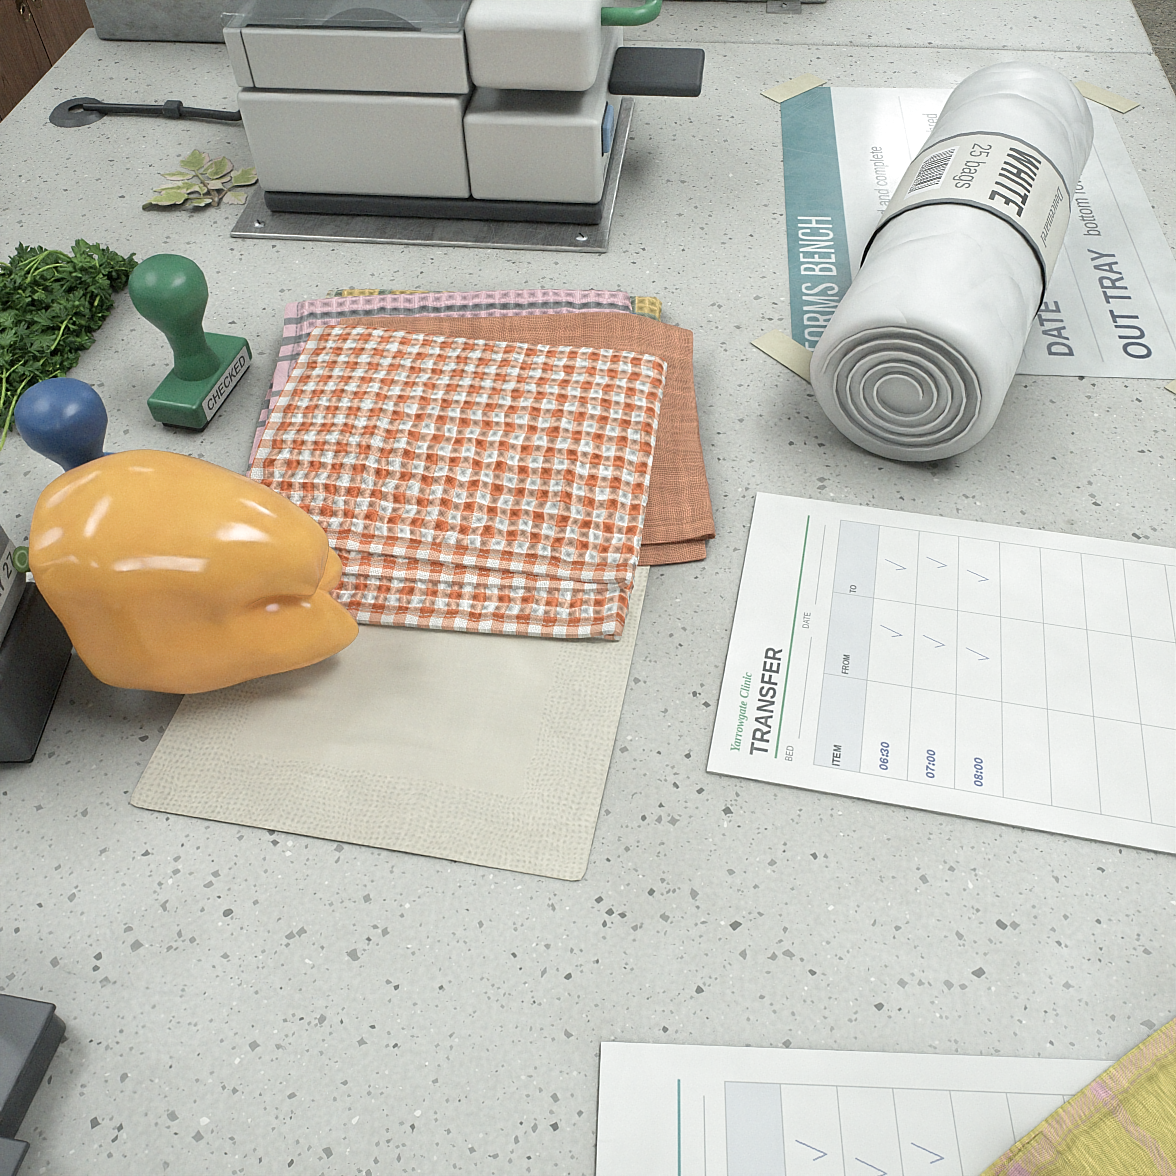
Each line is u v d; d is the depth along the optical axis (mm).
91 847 399
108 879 391
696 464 500
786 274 616
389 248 642
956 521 489
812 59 782
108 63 807
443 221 654
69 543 377
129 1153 333
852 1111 334
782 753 415
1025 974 361
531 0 575
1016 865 385
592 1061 347
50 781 417
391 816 403
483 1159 330
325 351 529
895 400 498
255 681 443
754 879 385
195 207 677
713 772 411
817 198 664
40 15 2107
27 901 386
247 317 603
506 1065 347
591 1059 347
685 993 360
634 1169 325
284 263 635
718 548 485
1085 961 363
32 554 383
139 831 403
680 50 649
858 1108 334
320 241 649
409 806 405
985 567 472
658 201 667
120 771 419
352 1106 340
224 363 549
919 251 489
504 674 443
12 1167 316
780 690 434
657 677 441
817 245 632
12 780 418
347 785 411
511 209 643
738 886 383
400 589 466
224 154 717
